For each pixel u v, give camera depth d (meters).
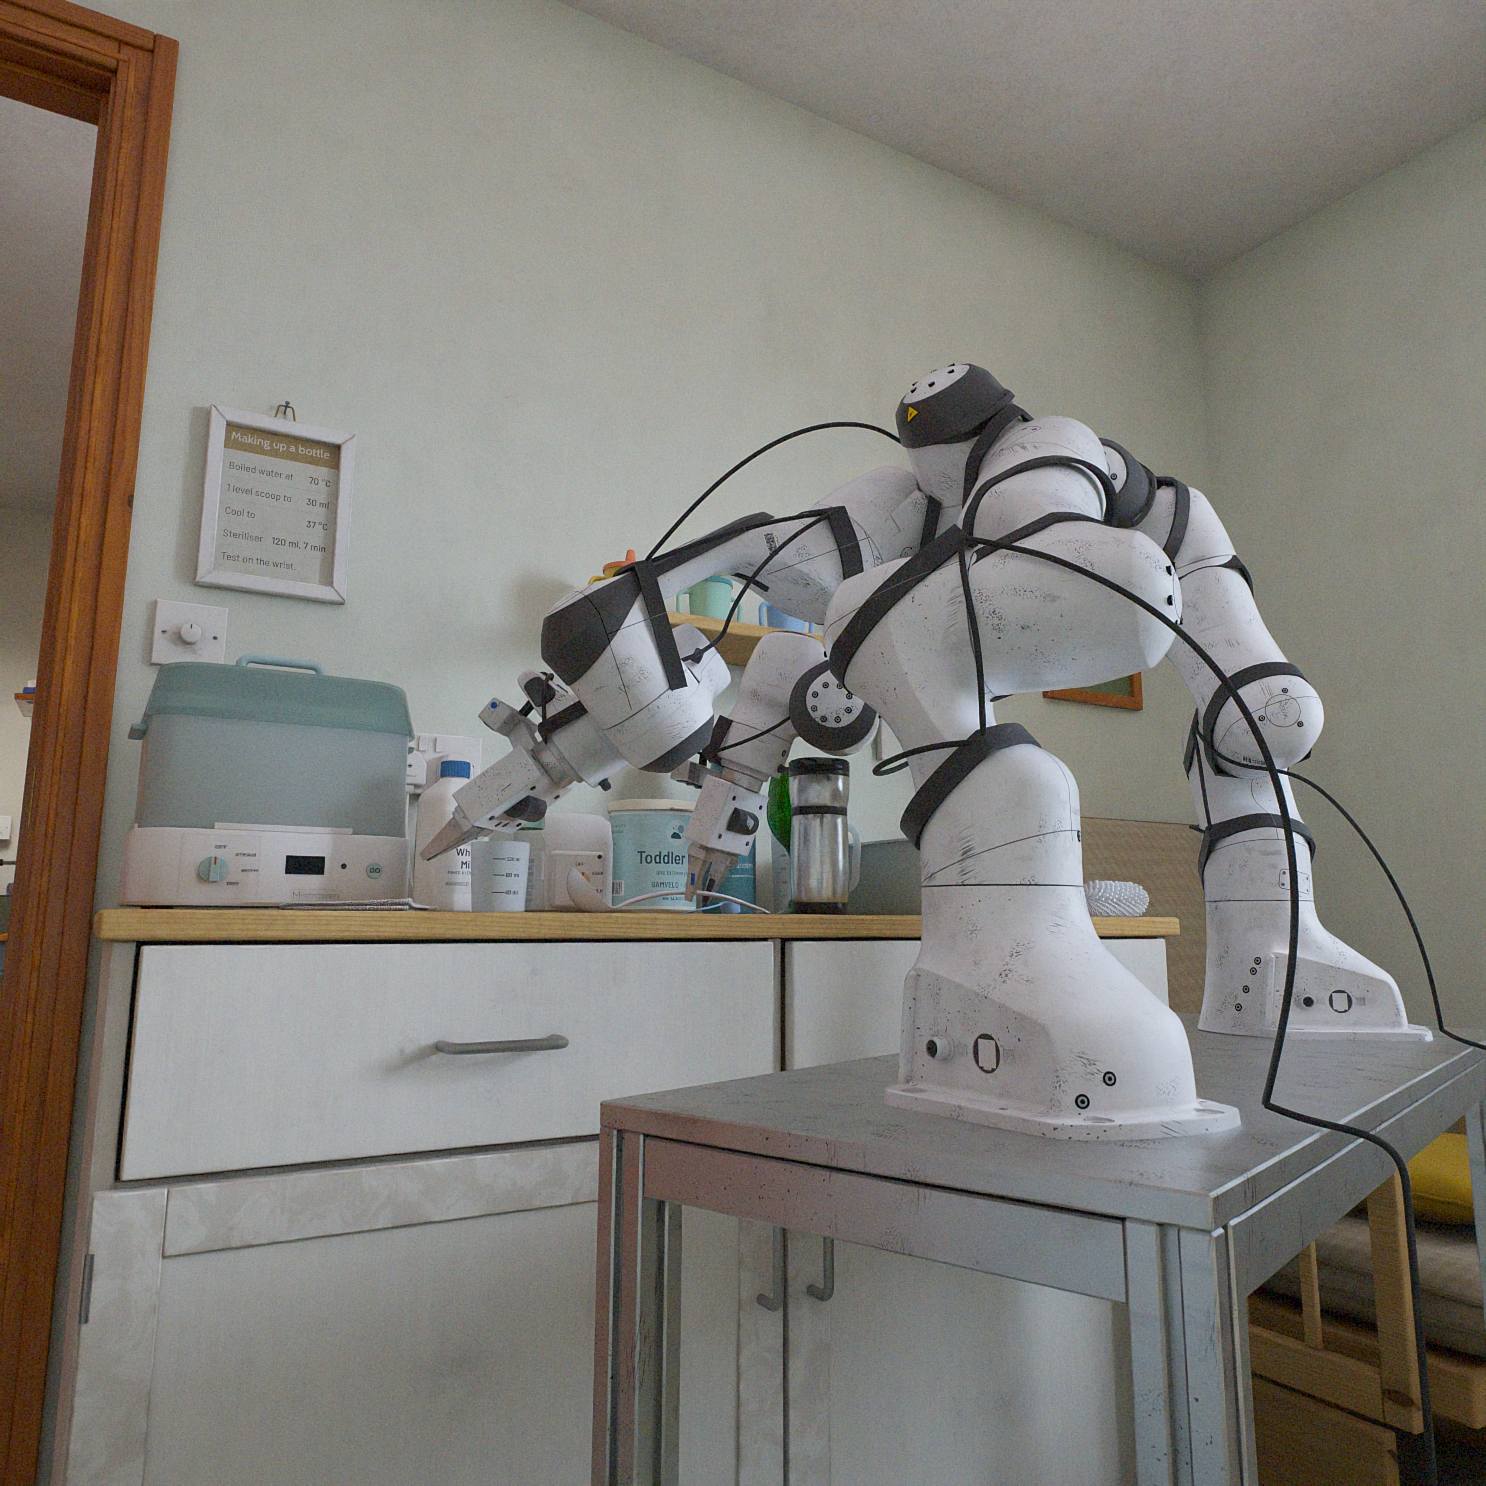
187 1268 0.905
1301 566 2.412
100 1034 1.008
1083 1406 1.356
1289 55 2.009
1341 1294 1.531
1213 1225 0.481
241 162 1.588
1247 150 2.257
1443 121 2.173
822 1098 0.742
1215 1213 0.484
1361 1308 1.511
